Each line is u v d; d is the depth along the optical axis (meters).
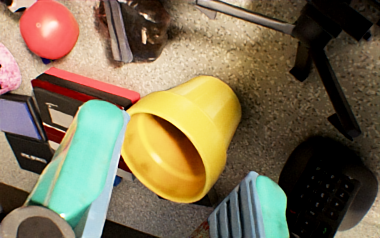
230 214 0.140
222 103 0.443
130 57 0.469
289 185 0.441
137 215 0.699
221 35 0.440
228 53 0.447
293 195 0.396
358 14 0.299
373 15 0.352
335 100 0.294
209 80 0.462
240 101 0.471
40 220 0.089
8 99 0.705
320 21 0.314
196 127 0.397
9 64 0.654
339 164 0.410
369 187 0.407
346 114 0.286
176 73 0.499
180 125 0.391
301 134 0.450
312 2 0.310
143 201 0.670
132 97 0.542
